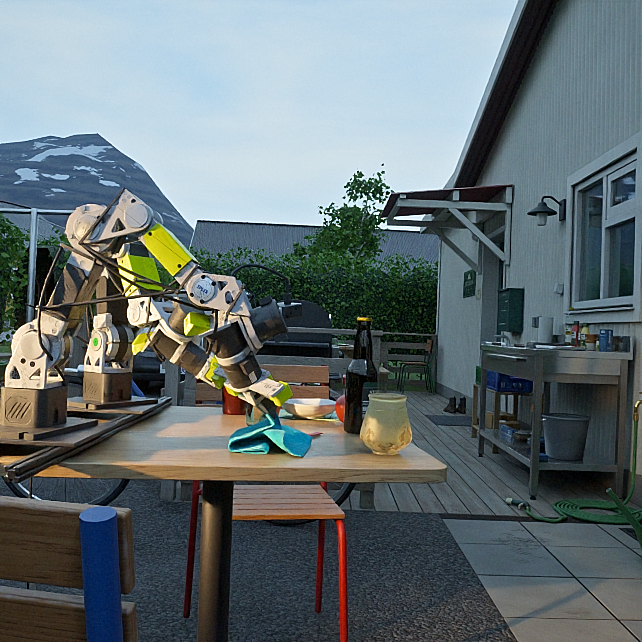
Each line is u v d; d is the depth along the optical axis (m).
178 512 3.349
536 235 5.972
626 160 4.167
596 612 2.288
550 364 3.905
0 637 0.435
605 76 4.535
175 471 0.951
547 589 2.494
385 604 2.309
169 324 1.258
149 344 1.272
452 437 6.187
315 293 12.212
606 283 4.466
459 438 6.142
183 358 1.271
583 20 4.940
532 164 6.142
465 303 8.876
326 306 12.158
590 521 3.447
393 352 12.247
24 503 0.419
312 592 2.392
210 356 1.286
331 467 0.982
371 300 12.291
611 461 4.005
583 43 4.935
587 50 4.856
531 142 6.213
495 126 7.407
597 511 3.666
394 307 12.294
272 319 1.016
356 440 1.236
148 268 1.361
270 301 1.031
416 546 2.964
